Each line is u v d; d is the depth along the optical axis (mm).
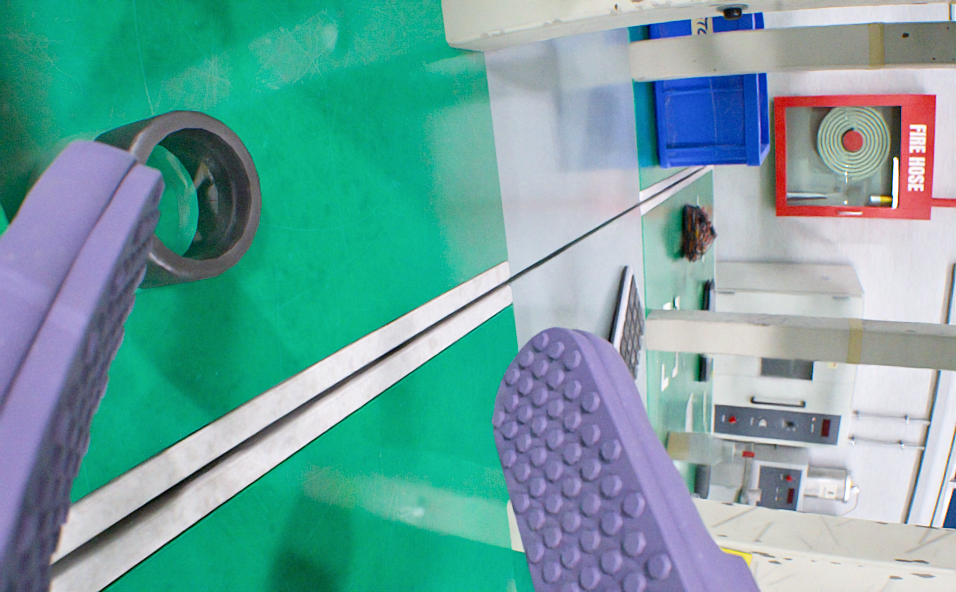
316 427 209
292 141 187
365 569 239
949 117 2316
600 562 70
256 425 184
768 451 3359
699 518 69
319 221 203
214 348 167
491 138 309
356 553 233
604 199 494
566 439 82
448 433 292
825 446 2707
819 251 2894
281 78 179
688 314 650
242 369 178
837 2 199
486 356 321
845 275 2665
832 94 2562
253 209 125
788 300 2503
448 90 268
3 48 103
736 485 3099
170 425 155
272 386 190
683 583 59
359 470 232
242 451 181
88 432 54
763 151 719
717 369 2795
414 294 258
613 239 524
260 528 187
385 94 227
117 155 53
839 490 3101
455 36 259
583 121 438
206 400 166
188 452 161
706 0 205
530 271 369
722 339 621
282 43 177
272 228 184
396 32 229
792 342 583
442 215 273
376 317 236
